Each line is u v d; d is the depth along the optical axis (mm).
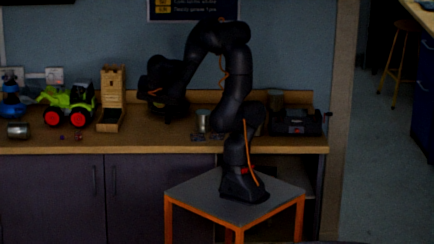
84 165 3913
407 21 6613
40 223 4064
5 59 4177
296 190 3646
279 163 4340
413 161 5844
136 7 4068
